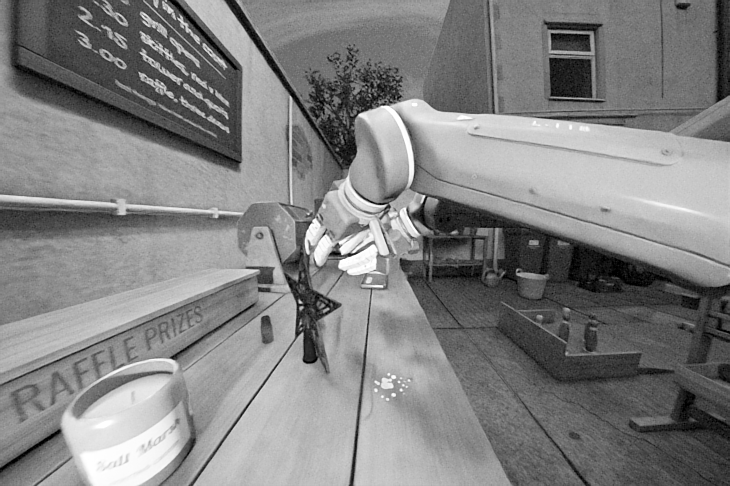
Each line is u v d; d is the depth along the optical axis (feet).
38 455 0.456
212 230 2.393
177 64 1.748
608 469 1.941
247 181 3.098
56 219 1.037
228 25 2.416
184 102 1.870
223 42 2.362
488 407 3.006
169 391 0.483
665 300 6.418
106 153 1.286
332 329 1.343
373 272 2.836
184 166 1.968
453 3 13.750
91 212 1.214
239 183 2.903
